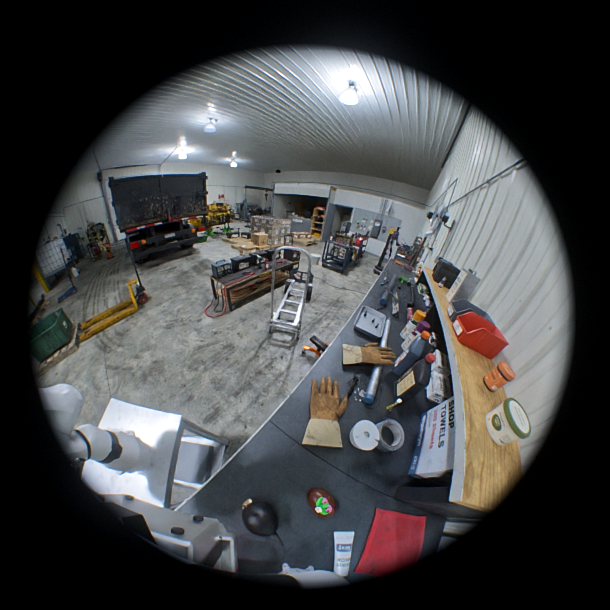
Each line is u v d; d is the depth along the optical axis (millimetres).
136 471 251
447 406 368
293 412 477
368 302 1139
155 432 389
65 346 917
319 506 236
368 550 141
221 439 865
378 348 688
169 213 2715
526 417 134
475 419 226
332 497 264
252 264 2727
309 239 6329
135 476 237
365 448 341
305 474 326
